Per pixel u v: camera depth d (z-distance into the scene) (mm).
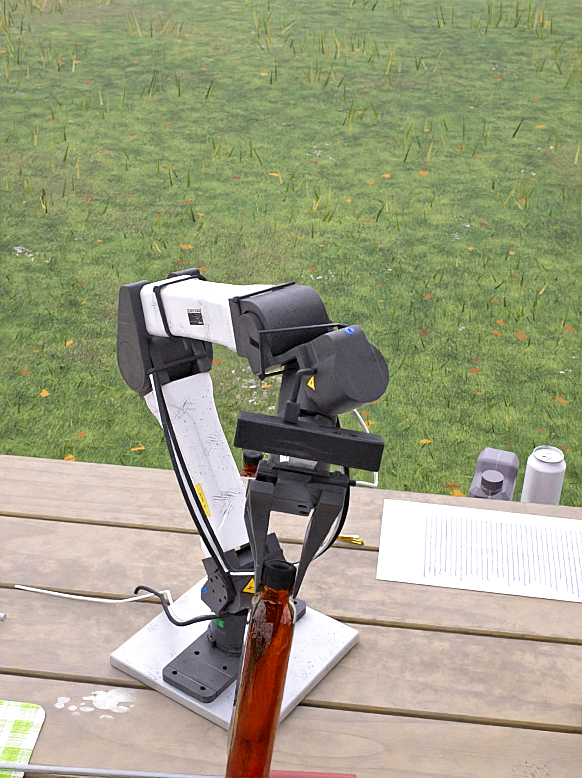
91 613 1435
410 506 1653
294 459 1029
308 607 1436
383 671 1369
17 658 1362
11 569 1500
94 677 1342
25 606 1441
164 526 1592
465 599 1486
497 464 1974
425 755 1261
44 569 1503
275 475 1032
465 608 1471
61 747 1250
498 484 1931
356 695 1334
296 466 1038
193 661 1333
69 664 1358
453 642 1416
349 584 1503
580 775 1245
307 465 1034
